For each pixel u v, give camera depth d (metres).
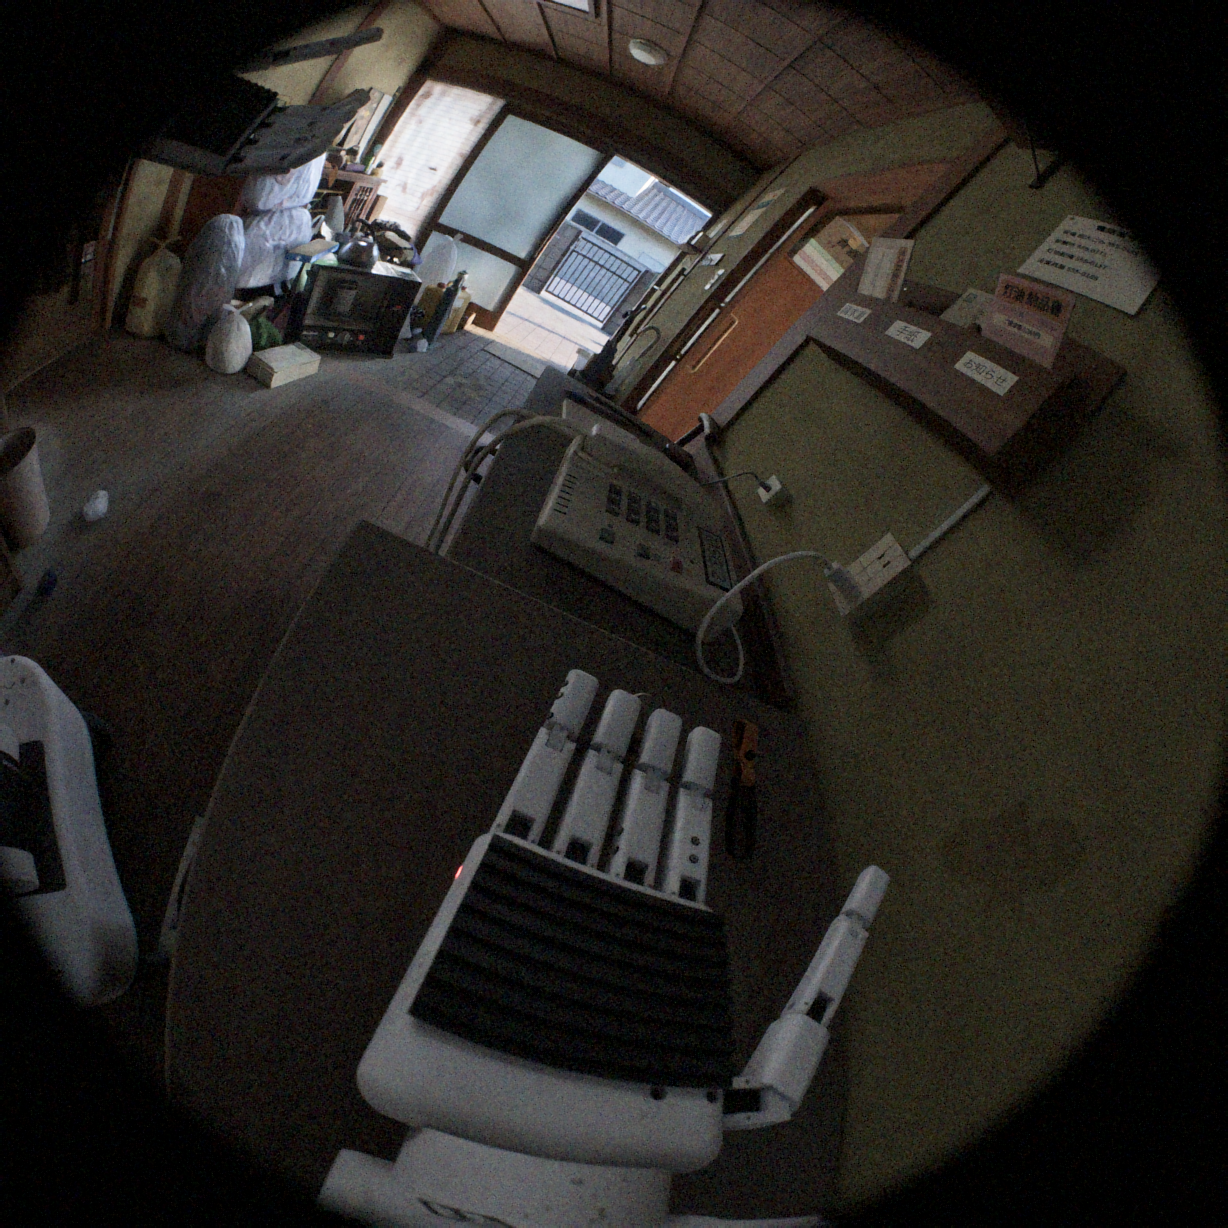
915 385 0.324
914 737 0.290
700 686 0.327
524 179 1.952
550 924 0.083
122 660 0.530
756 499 0.640
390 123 1.353
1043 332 0.169
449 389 1.981
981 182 0.245
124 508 0.652
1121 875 0.075
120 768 0.429
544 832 0.189
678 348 1.535
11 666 0.158
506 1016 0.056
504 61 1.061
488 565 0.331
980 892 0.173
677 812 0.148
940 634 0.302
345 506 1.191
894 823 0.270
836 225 1.112
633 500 0.439
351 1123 0.052
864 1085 0.134
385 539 0.236
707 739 0.175
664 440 0.800
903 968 0.188
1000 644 0.243
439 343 2.267
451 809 0.171
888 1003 0.177
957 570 0.303
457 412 1.885
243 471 0.998
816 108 0.727
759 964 0.196
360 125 1.185
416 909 0.134
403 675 0.196
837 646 0.408
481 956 0.066
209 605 0.757
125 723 0.481
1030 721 0.197
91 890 0.154
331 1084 0.062
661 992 0.071
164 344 0.939
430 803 0.167
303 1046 0.068
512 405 2.250
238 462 0.999
